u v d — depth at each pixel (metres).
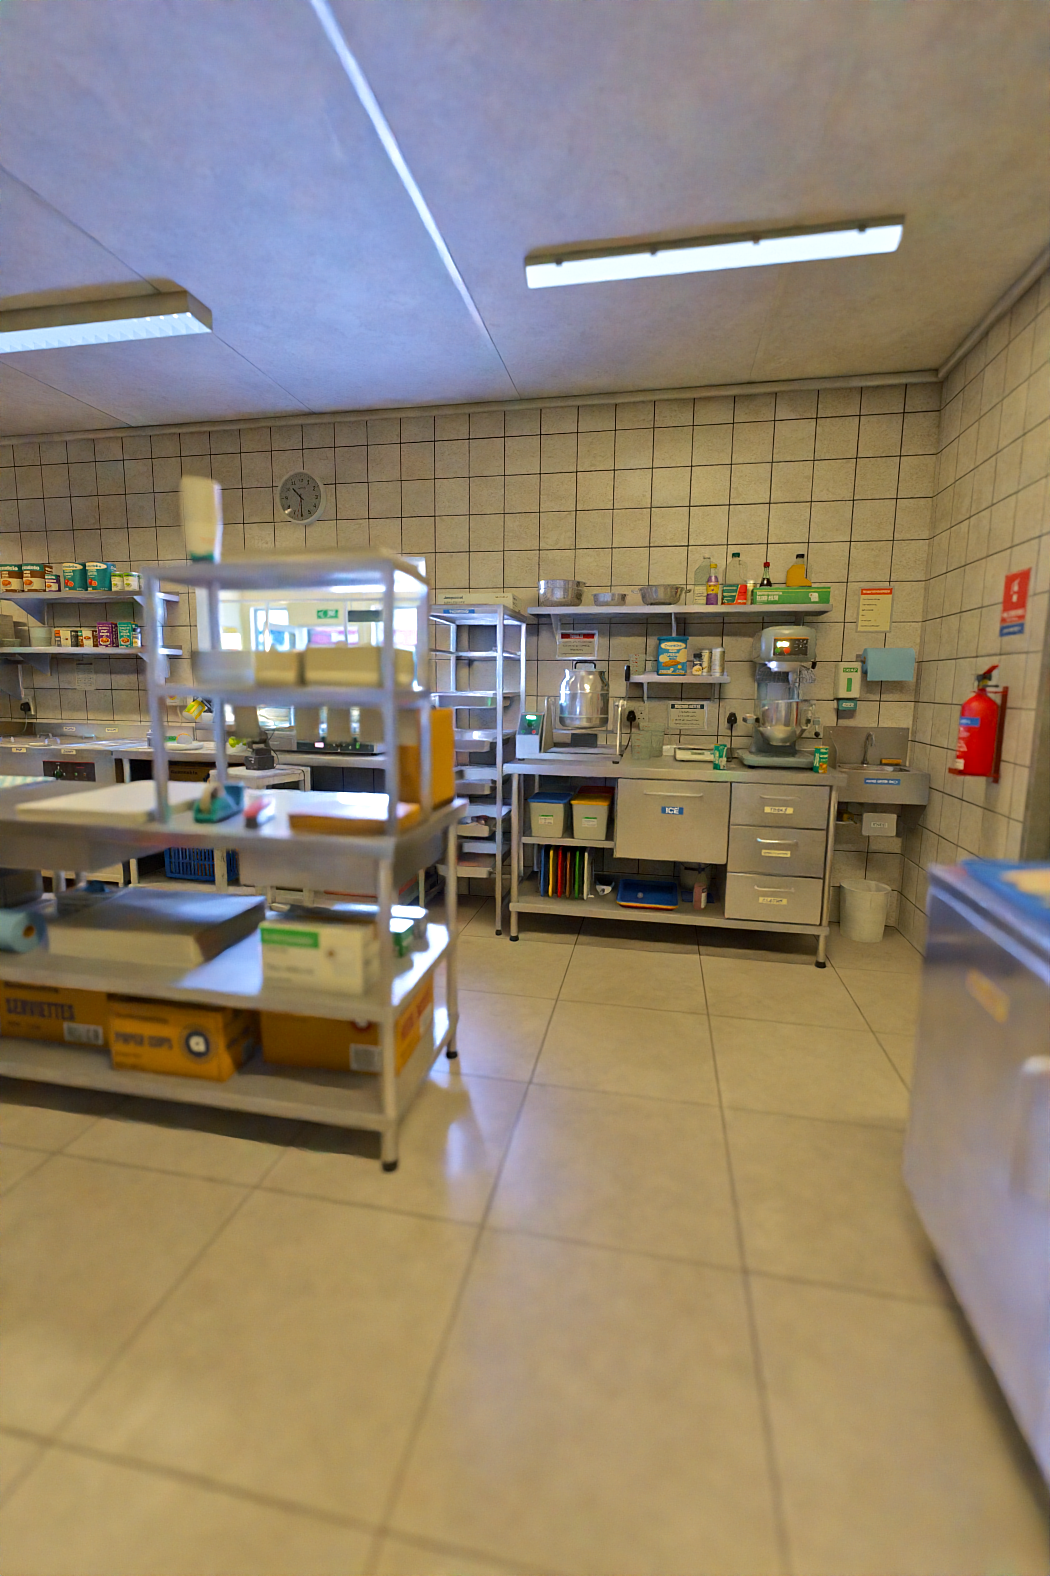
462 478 3.807
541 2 1.522
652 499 3.624
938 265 2.454
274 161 1.997
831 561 3.493
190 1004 1.924
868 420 3.376
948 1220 1.342
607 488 3.662
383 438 3.864
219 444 4.063
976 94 1.745
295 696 1.667
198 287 2.644
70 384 3.531
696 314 2.796
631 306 2.743
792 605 3.296
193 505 1.686
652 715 3.774
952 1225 1.324
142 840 1.773
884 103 1.775
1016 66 1.665
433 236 2.319
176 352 3.172
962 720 2.612
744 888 3.127
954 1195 1.321
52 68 1.701
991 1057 1.200
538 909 3.347
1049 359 2.372
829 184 2.064
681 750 3.494
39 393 3.648
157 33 1.605
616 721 3.817
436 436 3.805
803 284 2.579
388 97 1.774
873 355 3.125
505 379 3.407
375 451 3.883
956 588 3.052
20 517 4.396
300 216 2.233
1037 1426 1.021
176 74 1.714
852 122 1.836
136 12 1.555
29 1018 2.115
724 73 1.693
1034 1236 1.048
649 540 3.656
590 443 3.648
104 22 1.580
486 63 1.673
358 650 1.643
